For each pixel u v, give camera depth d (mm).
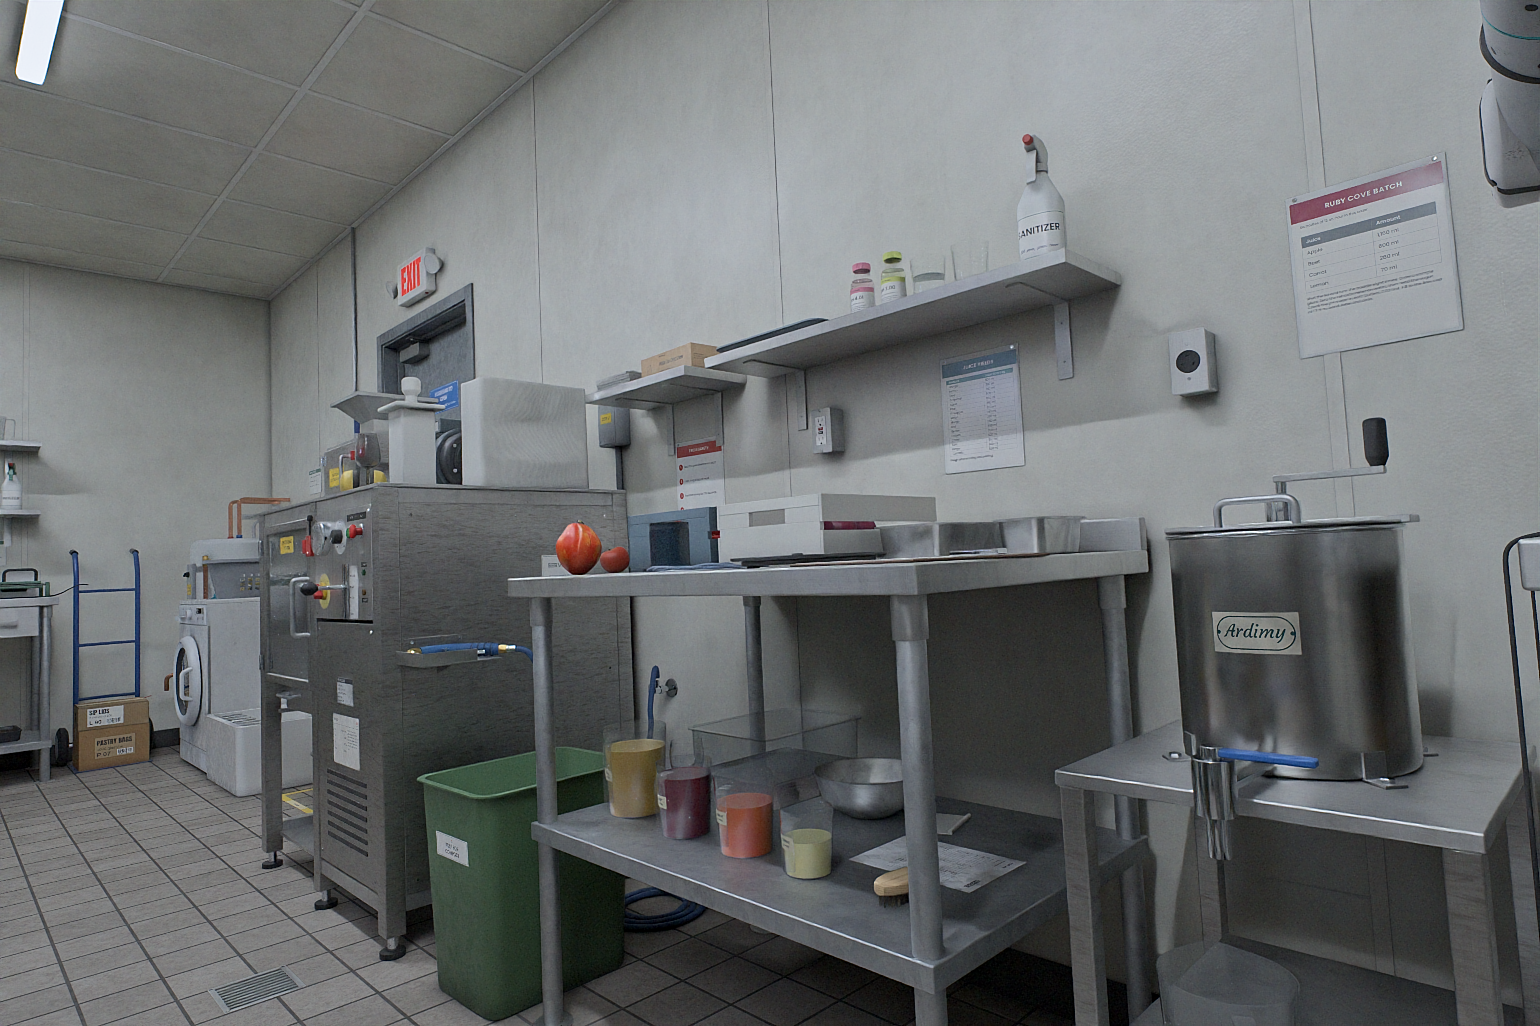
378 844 2117
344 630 2313
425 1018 1800
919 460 1955
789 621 2241
